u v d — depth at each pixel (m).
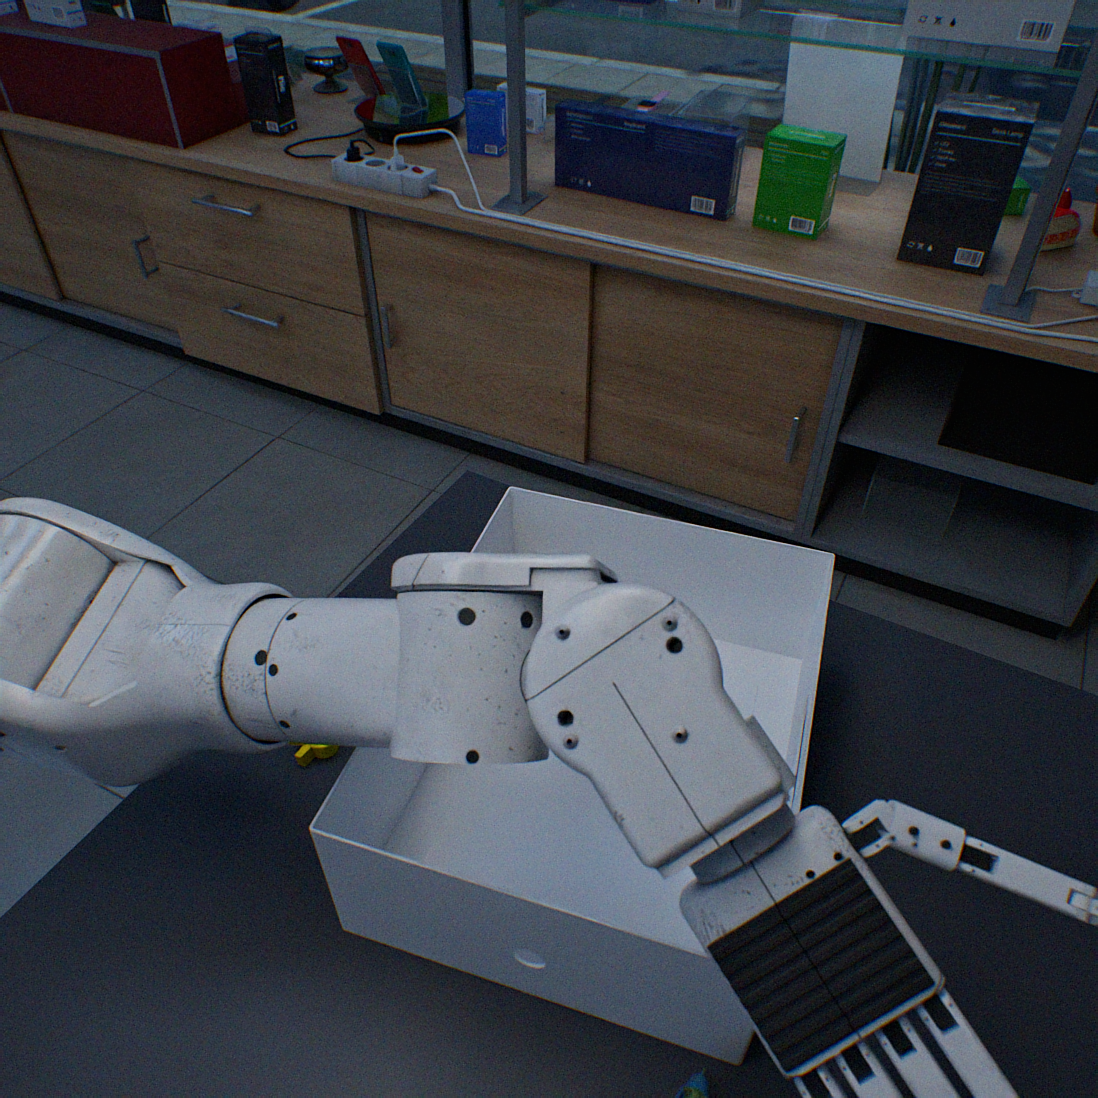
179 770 0.660
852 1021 0.368
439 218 1.692
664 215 1.675
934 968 0.372
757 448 1.749
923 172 1.434
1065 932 0.573
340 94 2.235
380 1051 0.519
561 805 0.635
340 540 1.925
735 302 1.587
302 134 2.009
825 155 1.502
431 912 0.510
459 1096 0.502
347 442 2.193
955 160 1.404
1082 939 0.569
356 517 1.982
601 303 1.717
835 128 1.762
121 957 0.559
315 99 2.203
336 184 1.785
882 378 1.769
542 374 1.860
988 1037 0.526
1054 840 0.621
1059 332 1.349
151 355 2.497
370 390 2.097
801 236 1.602
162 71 1.828
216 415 2.279
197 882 0.596
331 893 0.539
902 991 0.365
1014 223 1.653
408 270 1.860
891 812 0.387
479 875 0.596
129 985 0.546
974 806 0.640
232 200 1.940
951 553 1.756
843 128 1.753
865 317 1.426
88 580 0.514
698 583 0.719
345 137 1.995
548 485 2.070
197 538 1.928
